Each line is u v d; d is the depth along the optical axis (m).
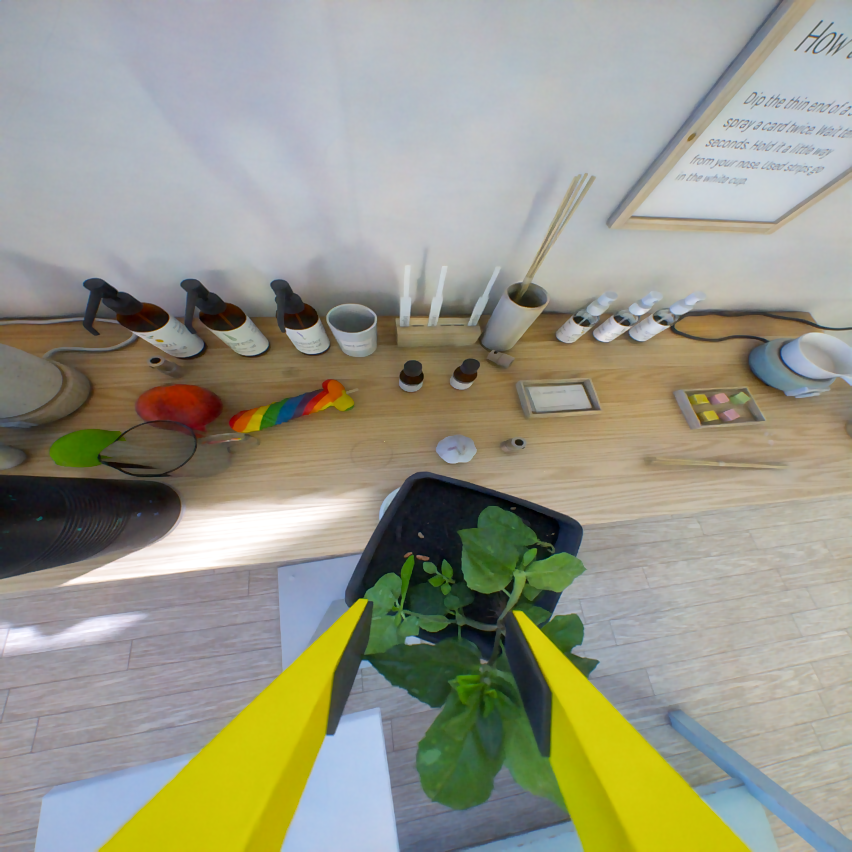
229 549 0.323
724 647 1.080
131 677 0.875
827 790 0.962
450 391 0.422
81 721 0.831
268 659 0.924
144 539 0.290
